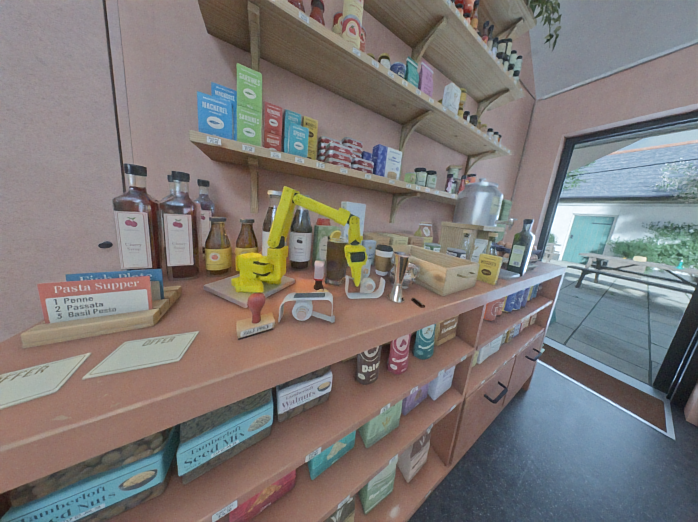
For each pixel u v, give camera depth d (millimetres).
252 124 495
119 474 218
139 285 271
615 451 916
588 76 1446
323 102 755
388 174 772
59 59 433
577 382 1315
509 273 772
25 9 400
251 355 238
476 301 516
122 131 501
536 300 1064
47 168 453
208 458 263
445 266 670
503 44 1002
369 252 697
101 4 447
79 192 484
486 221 761
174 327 274
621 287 3995
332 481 405
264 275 403
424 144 1096
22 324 478
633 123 1343
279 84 665
